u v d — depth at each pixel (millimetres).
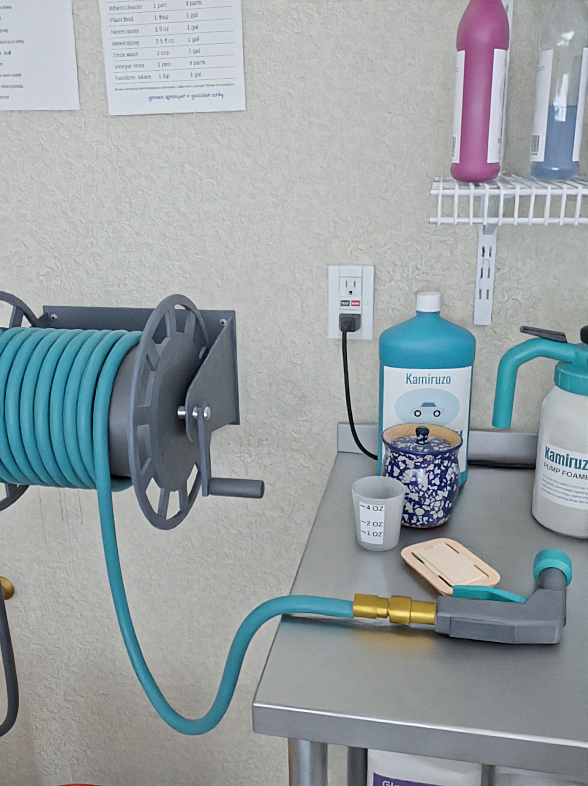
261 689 699
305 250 1155
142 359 903
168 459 1008
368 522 915
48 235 1227
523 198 1071
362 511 914
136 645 1029
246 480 1058
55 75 1138
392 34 1035
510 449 1170
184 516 1085
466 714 665
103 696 1529
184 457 1073
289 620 799
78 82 1138
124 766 1581
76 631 1487
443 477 952
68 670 1524
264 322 1205
